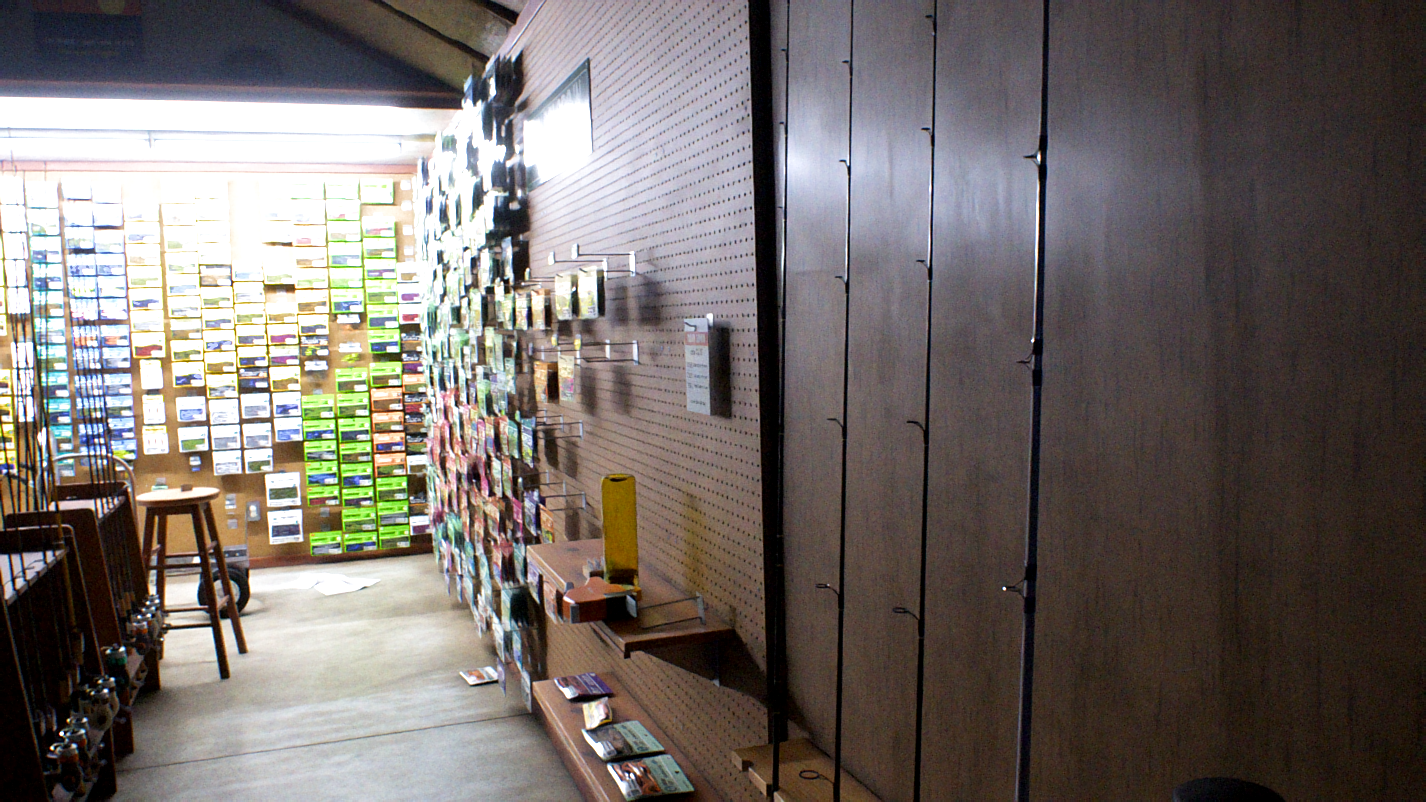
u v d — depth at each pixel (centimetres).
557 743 362.2
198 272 640.1
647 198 237.3
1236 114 89.2
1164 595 100.1
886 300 146.2
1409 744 77.2
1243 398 90.2
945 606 136.2
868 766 158.2
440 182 520.5
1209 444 94.0
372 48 469.5
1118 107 102.3
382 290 667.9
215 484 650.2
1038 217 99.8
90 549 363.8
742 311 188.5
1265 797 81.8
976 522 128.7
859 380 154.7
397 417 677.3
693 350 205.0
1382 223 77.3
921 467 139.9
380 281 667.8
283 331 651.6
